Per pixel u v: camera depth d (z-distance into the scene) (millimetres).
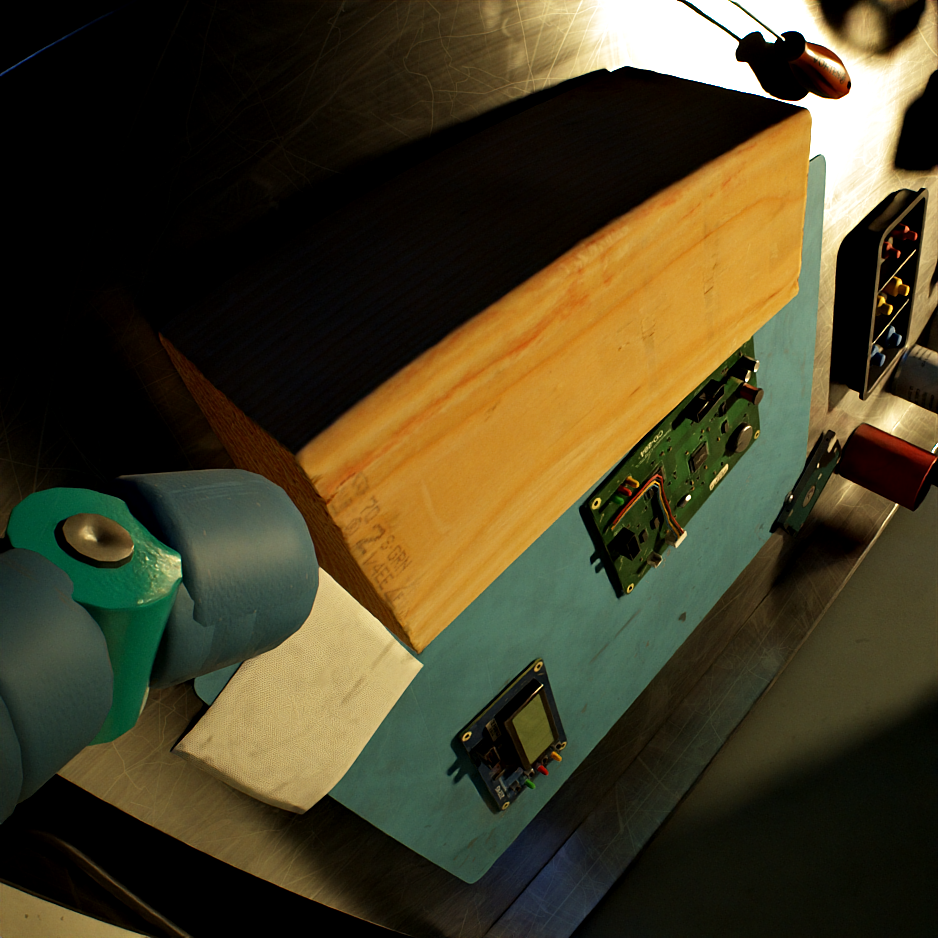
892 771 671
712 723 695
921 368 809
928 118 583
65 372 154
